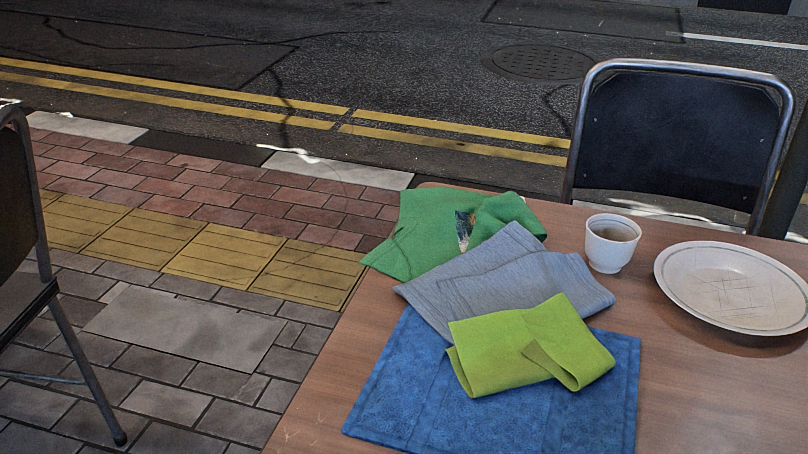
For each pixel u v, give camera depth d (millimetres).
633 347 706
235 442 1505
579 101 1288
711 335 732
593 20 4525
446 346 700
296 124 2969
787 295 777
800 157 1807
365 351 697
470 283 778
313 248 2155
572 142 1321
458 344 674
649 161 1324
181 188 2464
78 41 3878
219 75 3461
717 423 627
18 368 1679
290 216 2321
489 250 824
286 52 3800
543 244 875
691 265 830
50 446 1480
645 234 902
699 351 709
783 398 655
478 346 673
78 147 2734
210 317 1858
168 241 2175
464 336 680
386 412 623
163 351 1758
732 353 708
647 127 1299
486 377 644
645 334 730
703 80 1242
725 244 850
